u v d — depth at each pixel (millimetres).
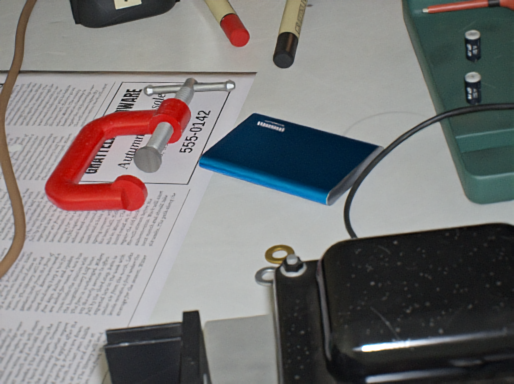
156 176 801
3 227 778
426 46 877
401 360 499
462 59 858
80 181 806
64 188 781
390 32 903
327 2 947
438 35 886
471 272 519
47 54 937
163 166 808
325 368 520
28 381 671
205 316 694
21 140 851
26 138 853
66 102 882
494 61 852
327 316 518
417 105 827
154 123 823
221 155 794
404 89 844
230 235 746
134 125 829
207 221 759
